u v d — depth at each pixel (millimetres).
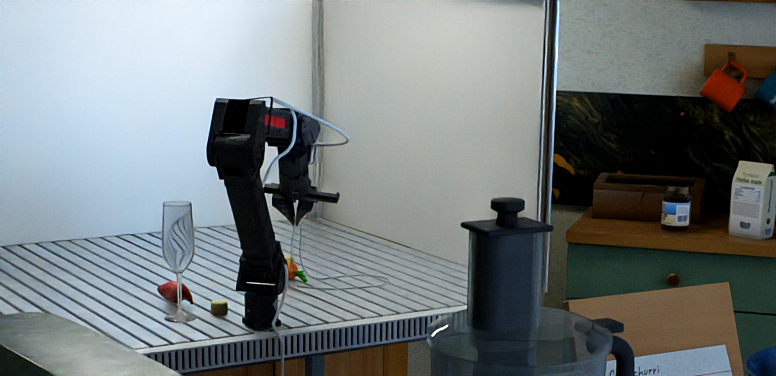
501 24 3065
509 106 3080
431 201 3375
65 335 1232
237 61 3601
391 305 2938
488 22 3102
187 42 3522
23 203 3408
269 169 2745
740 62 3837
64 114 3407
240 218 2658
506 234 1371
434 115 3318
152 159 3547
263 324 2748
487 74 3129
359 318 2840
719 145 3903
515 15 3021
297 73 3693
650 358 1957
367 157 3585
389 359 4257
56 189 3441
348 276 3174
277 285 2734
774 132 3857
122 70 3454
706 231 3683
